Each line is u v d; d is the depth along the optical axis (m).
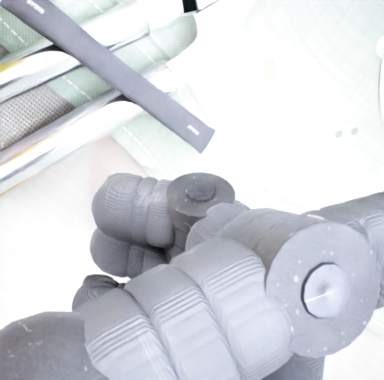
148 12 0.211
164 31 0.232
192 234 0.105
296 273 0.065
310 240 0.065
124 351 0.059
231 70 0.253
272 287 0.064
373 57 0.296
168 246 0.112
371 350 0.366
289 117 0.278
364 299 0.069
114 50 0.208
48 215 0.229
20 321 0.063
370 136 0.311
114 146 0.236
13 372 0.056
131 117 0.216
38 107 0.216
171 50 0.236
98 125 0.209
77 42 0.191
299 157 0.288
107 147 0.235
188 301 0.062
